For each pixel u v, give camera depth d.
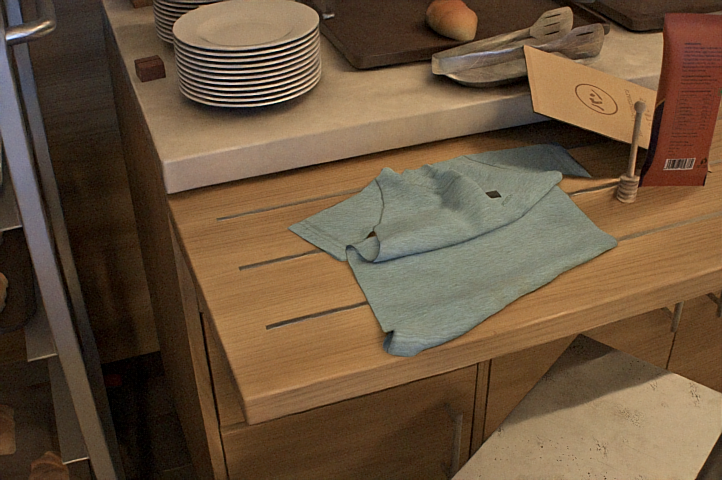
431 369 0.717
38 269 0.890
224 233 0.849
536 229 0.836
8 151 0.811
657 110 0.849
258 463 1.186
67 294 1.578
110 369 1.790
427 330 0.706
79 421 1.017
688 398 0.790
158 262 1.240
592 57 1.036
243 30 0.970
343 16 1.180
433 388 1.231
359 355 0.701
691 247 0.818
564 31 1.079
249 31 0.967
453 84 1.009
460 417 1.218
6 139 0.804
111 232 1.623
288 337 0.720
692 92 0.828
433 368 0.717
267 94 0.935
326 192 0.909
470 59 0.984
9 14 1.278
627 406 0.785
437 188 0.897
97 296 1.685
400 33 1.123
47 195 1.465
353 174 0.939
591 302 0.752
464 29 1.089
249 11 1.000
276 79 0.915
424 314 0.730
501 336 0.726
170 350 1.449
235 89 0.910
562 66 0.986
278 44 0.895
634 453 0.737
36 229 0.866
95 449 1.049
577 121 0.910
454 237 0.811
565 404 0.790
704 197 0.894
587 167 0.947
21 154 0.817
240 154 0.896
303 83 0.951
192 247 0.830
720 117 1.050
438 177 0.906
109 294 1.693
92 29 1.406
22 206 0.846
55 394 1.146
